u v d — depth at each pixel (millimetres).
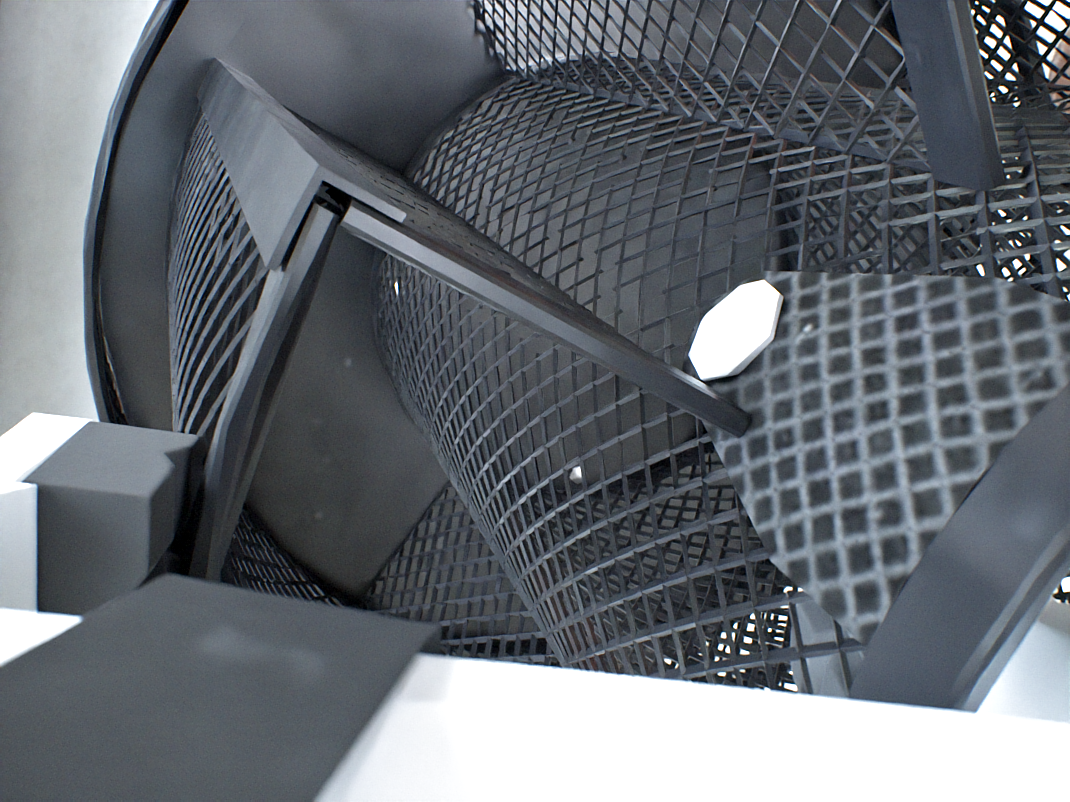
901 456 85
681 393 98
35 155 414
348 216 83
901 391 89
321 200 89
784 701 51
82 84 415
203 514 88
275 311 84
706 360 110
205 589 52
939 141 105
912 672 76
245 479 88
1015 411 80
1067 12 503
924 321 92
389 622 52
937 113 103
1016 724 52
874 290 100
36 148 415
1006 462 77
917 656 76
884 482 85
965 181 104
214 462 87
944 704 73
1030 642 82
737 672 95
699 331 114
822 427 94
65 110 415
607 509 123
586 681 50
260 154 109
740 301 110
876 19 106
